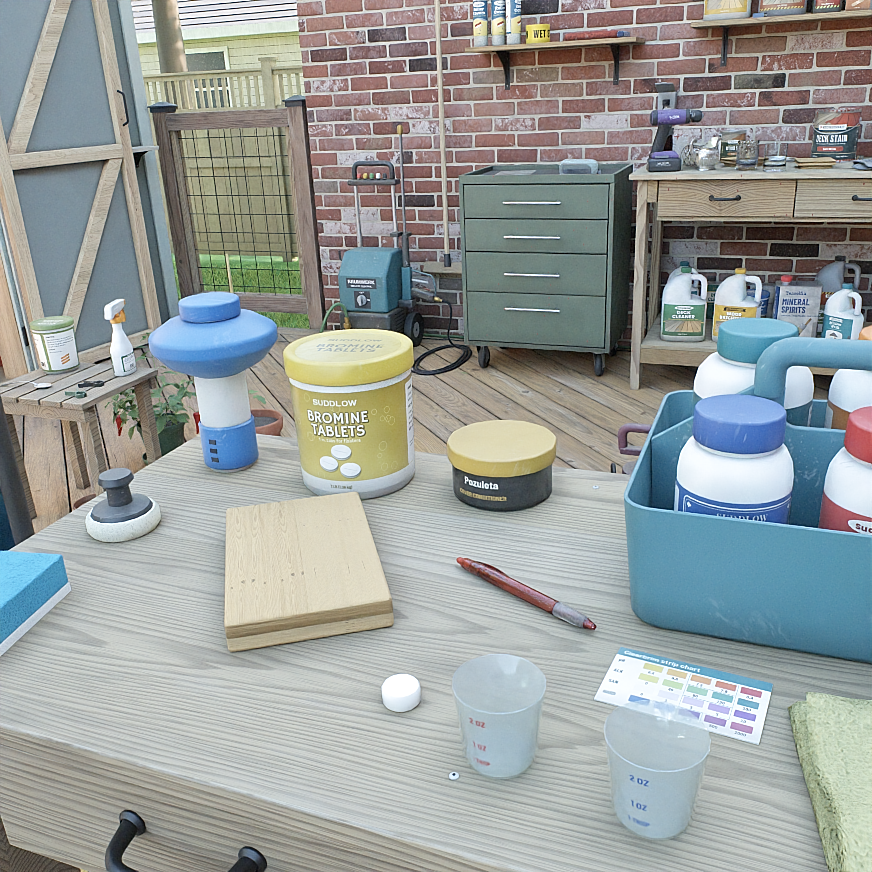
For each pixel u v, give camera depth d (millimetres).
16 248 3920
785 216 3216
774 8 3392
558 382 3810
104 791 594
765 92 3647
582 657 595
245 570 675
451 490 850
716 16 3473
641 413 3407
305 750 523
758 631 590
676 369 3902
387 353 812
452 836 458
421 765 507
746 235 3877
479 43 3807
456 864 451
